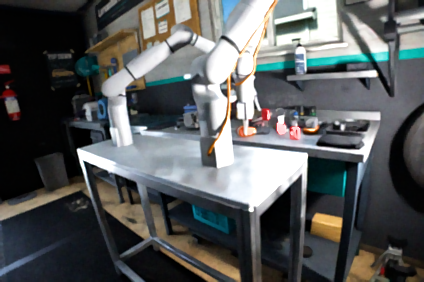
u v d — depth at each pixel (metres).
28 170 2.892
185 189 0.594
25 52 2.721
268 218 1.520
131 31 2.267
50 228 1.985
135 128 1.783
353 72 1.048
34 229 1.980
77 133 3.384
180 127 1.506
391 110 1.078
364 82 1.131
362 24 1.057
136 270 1.432
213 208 0.545
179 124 1.544
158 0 1.978
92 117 2.472
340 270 0.880
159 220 2.032
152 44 2.199
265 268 1.357
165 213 1.746
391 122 1.092
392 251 1.045
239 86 0.926
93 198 1.213
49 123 3.056
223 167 0.683
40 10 2.781
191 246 1.647
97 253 1.618
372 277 1.111
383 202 1.212
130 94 2.747
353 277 1.174
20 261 1.552
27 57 2.745
